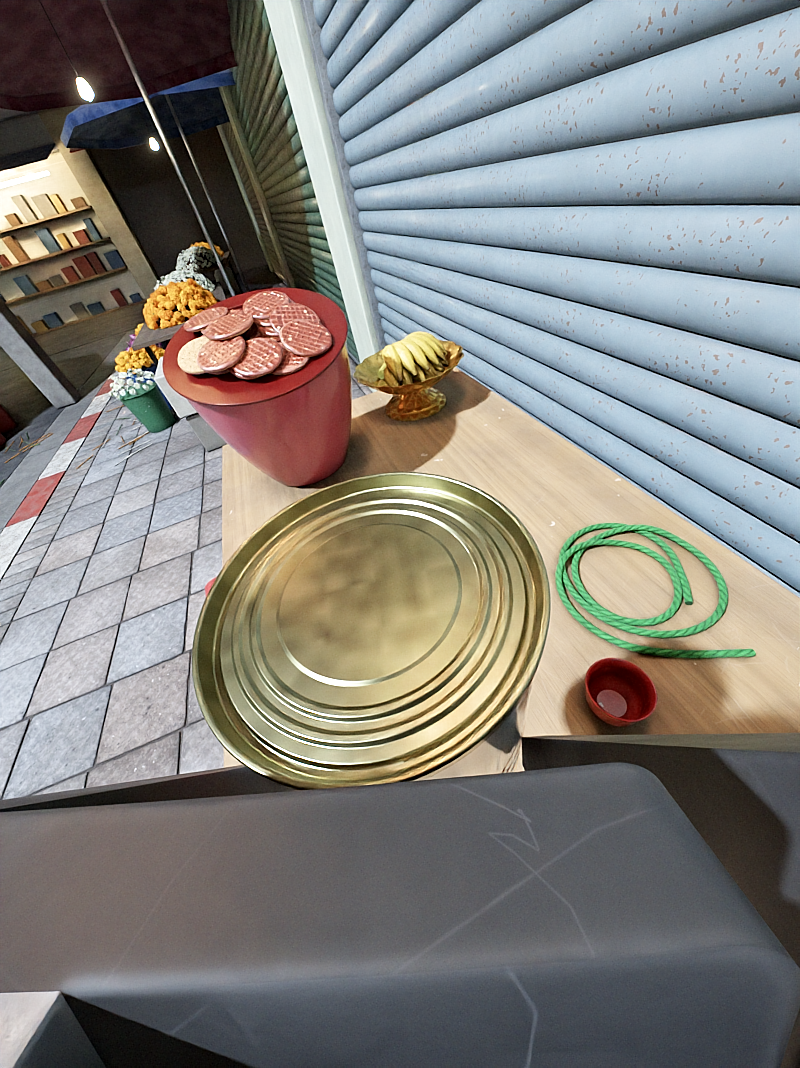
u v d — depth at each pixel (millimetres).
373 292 1943
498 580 77
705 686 330
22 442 3434
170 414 2978
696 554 419
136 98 3239
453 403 788
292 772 60
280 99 2204
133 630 1514
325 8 1220
